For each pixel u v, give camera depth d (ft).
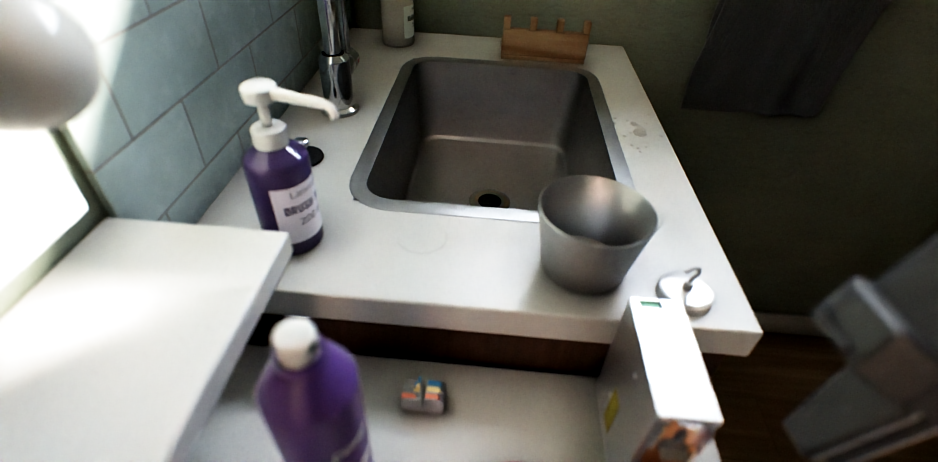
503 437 1.362
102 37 1.163
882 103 3.379
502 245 1.591
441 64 2.783
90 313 1.009
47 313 1.005
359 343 1.533
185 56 1.481
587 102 2.580
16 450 0.791
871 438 0.769
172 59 1.423
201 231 1.218
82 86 0.640
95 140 1.167
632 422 1.142
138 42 1.282
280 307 1.447
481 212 1.713
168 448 0.806
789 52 2.931
